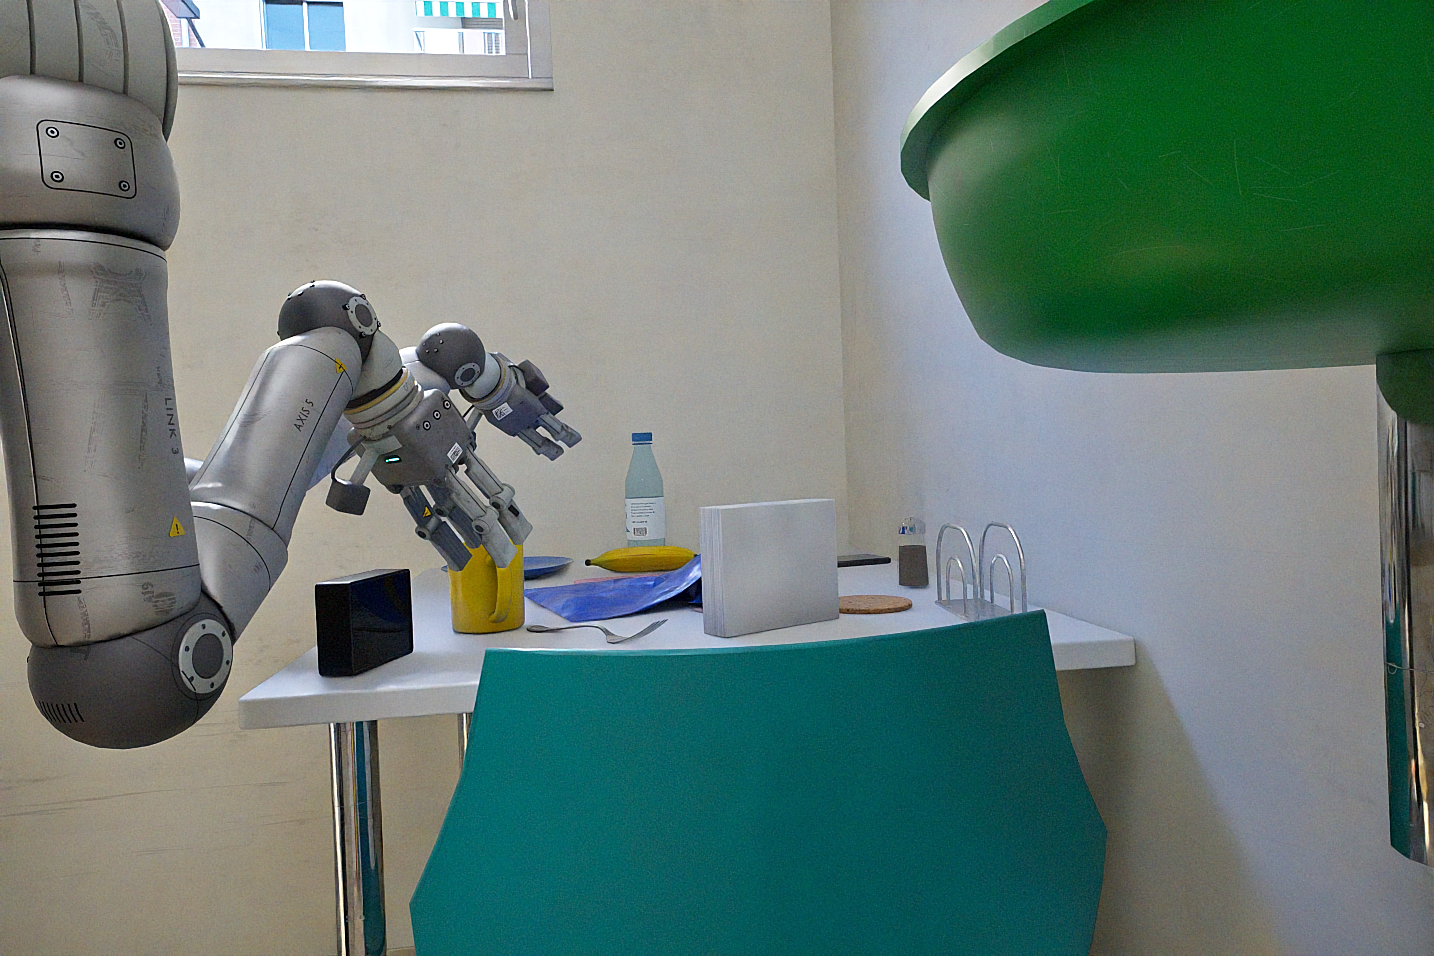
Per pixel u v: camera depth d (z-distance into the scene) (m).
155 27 0.523
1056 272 0.244
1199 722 0.782
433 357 1.050
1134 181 0.214
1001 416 1.117
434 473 0.807
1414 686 0.281
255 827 1.665
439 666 0.850
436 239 1.682
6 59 0.479
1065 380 0.968
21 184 0.483
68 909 1.632
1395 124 0.179
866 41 1.559
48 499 0.503
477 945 0.547
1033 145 0.235
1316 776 0.661
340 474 1.670
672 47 1.726
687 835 0.539
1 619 1.609
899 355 1.460
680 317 1.738
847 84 1.673
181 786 1.649
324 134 1.656
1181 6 0.198
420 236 1.679
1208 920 0.785
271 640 1.662
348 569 1.675
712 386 1.748
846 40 1.668
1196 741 0.787
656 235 1.730
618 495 1.731
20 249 0.491
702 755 0.531
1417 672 0.280
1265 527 0.696
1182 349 0.264
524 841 0.538
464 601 0.999
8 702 1.613
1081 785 0.604
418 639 0.987
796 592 0.971
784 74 1.753
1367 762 0.618
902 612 1.028
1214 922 0.778
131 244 0.519
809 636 0.915
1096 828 0.610
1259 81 0.191
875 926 0.566
